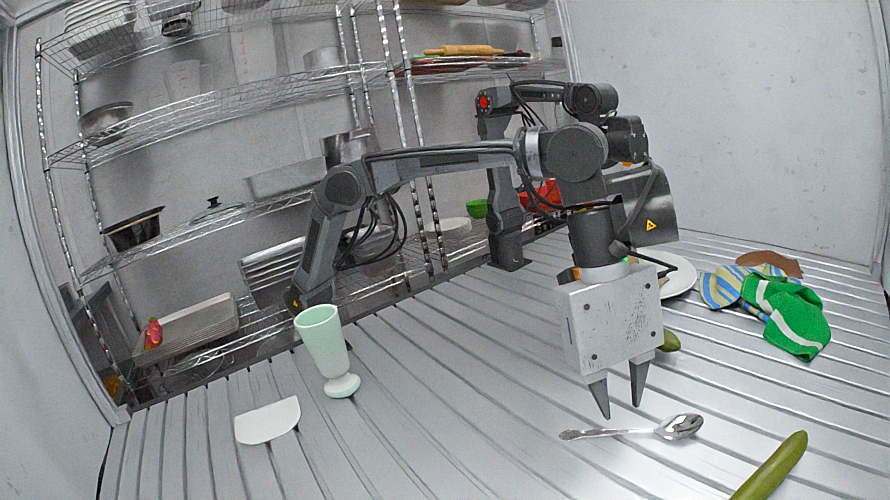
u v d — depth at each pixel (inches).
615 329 13.11
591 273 13.21
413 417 18.79
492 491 13.37
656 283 13.20
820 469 7.56
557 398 17.94
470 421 17.68
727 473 10.24
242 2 39.95
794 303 16.33
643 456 12.89
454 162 14.80
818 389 11.35
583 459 14.05
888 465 4.93
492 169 32.66
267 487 14.20
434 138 74.65
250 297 58.70
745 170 28.17
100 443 14.74
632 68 34.76
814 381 11.96
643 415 15.42
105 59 33.12
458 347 25.06
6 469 4.77
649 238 11.87
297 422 18.94
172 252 49.23
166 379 44.61
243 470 15.74
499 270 35.64
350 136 51.08
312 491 14.06
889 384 8.11
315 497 13.70
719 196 31.78
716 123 29.33
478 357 23.16
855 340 12.41
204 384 23.63
